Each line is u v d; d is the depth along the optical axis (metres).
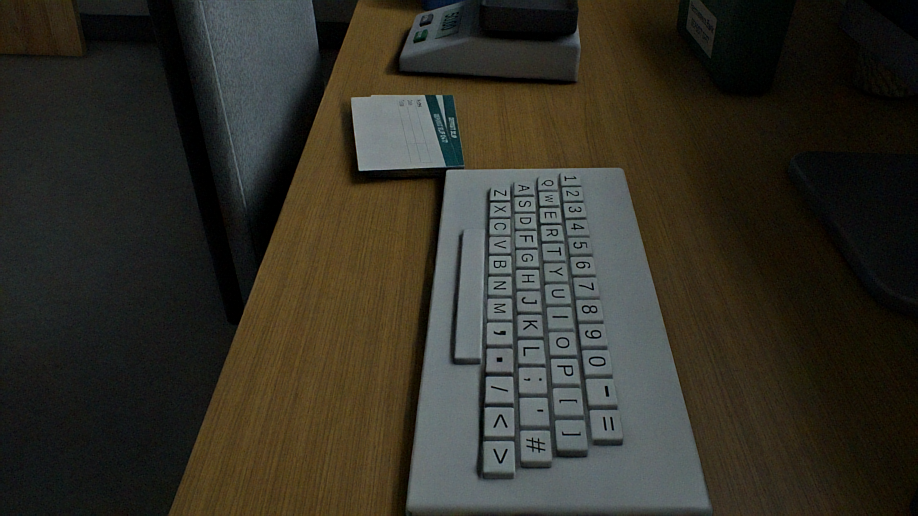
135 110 2.645
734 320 0.578
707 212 0.703
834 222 0.666
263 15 0.918
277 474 0.449
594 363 0.498
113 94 2.744
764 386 0.522
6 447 1.452
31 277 1.875
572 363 0.499
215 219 0.901
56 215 2.100
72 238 2.014
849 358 0.548
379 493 0.441
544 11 0.880
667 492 0.421
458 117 0.848
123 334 1.719
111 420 1.515
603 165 0.769
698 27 1.002
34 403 1.544
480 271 0.583
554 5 0.967
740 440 0.482
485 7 0.883
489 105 0.876
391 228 0.664
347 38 1.036
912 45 0.704
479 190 0.692
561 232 0.623
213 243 0.913
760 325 0.574
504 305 0.549
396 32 1.061
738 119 0.868
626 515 0.414
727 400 0.510
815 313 0.588
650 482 0.427
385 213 0.683
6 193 2.183
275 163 0.956
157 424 1.510
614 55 1.017
